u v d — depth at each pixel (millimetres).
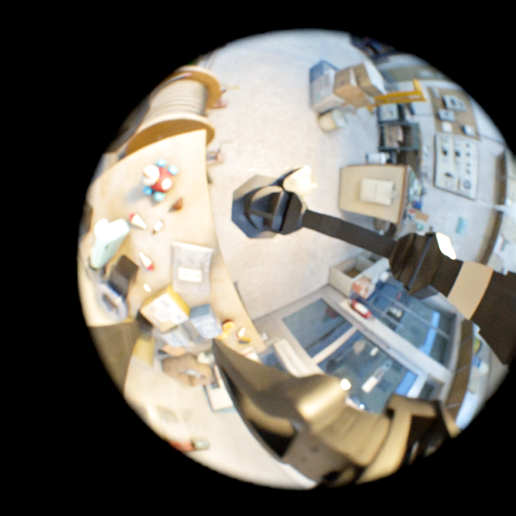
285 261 1492
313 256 1741
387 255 220
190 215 244
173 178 169
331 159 1236
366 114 1107
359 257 2400
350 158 1379
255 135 707
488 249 674
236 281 1203
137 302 167
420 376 695
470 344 527
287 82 460
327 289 2123
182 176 184
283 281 1602
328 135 1050
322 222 247
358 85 349
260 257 1273
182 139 128
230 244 1028
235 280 1192
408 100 504
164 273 235
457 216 1120
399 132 1116
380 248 222
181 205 206
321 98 609
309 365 1075
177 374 272
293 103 660
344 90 444
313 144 1028
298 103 679
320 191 1361
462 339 766
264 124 683
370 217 2262
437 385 516
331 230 242
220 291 386
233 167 758
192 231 264
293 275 1664
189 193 218
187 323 327
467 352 497
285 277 1594
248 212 277
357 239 233
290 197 267
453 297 64
